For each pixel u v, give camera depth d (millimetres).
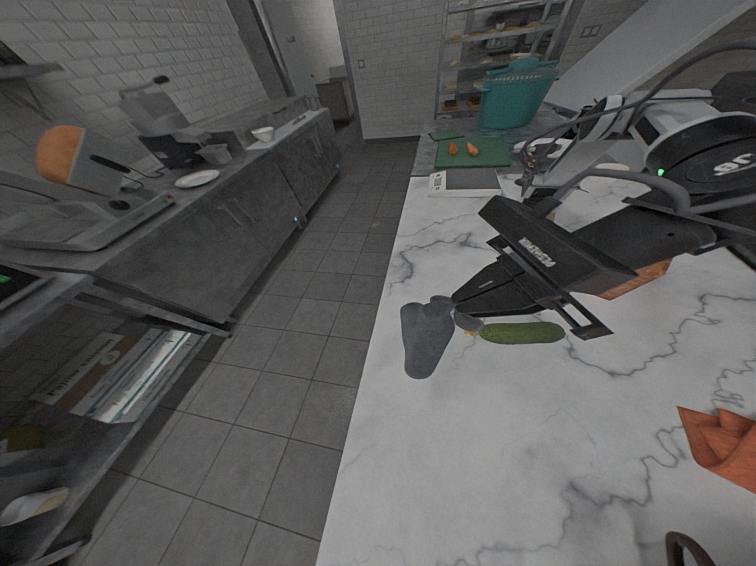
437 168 995
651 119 226
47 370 1165
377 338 466
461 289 258
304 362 1277
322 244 2021
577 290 132
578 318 446
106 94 1271
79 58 1164
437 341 274
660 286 474
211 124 1740
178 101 1625
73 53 1144
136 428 989
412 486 308
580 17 2277
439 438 341
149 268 950
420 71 2853
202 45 1746
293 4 3465
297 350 1333
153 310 1002
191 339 1206
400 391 392
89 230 858
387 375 413
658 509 270
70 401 1035
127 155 886
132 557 833
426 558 265
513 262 223
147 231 938
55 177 773
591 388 363
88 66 1196
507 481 301
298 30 3349
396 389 395
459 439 337
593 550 255
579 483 292
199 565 801
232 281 1374
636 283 402
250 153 1543
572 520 272
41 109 1038
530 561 255
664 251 157
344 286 1641
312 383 1192
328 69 4725
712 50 156
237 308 1613
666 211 147
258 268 1652
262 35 2781
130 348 1171
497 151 1017
